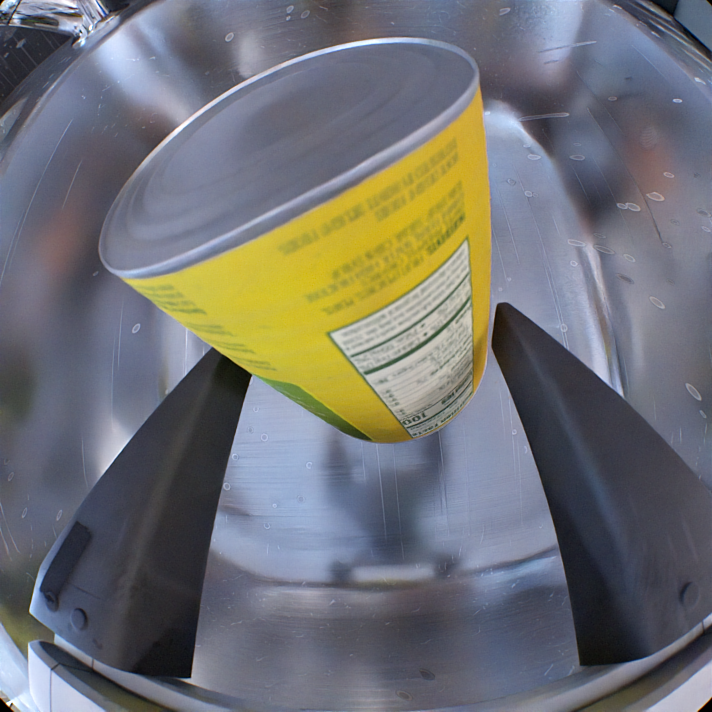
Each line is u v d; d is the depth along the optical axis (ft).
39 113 0.274
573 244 0.631
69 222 0.414
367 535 0.575
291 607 0.487
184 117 0.628
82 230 0.449
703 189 0.260
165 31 0.397
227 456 0.266
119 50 0.359
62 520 0.329
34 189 0.318
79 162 0.411
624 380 0.533
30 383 0.334
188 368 0.669
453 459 0.591
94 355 0.484
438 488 0.582
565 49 0.405
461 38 0.526
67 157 0.377
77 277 0.446
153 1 0.317
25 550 0.233
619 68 0.319
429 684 0.271
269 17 0.460
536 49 0.461
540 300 0.634
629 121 0.370
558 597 0.387
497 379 0.613
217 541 0.582
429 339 0.197
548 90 0.535
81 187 0.430
